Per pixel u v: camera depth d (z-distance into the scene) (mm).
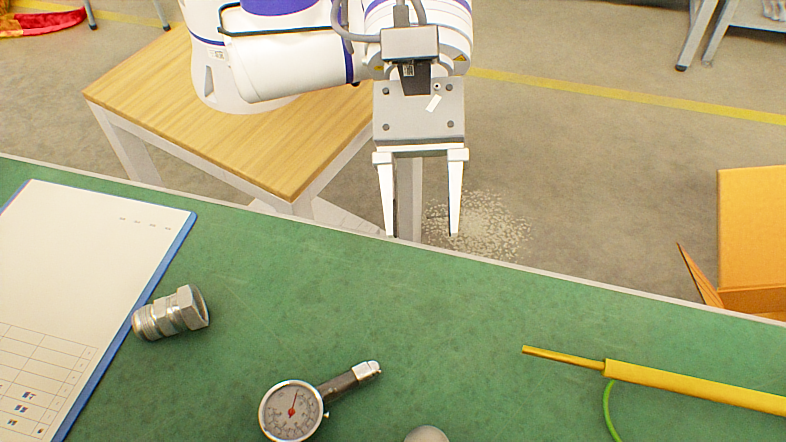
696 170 1741
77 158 1849
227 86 883
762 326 546
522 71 2052
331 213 1356
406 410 507
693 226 1613
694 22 1887
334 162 877
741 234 1315
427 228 1636
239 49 597
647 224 1622
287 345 549
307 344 549
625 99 1945
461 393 515
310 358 540
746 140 1812
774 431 487
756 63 2044
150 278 596
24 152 1874
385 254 610
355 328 558
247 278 597
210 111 919
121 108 930
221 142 875
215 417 508
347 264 604
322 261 607
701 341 539
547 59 2090
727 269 1323
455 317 562
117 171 1809
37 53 2206
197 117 911
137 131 948
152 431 502
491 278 588
